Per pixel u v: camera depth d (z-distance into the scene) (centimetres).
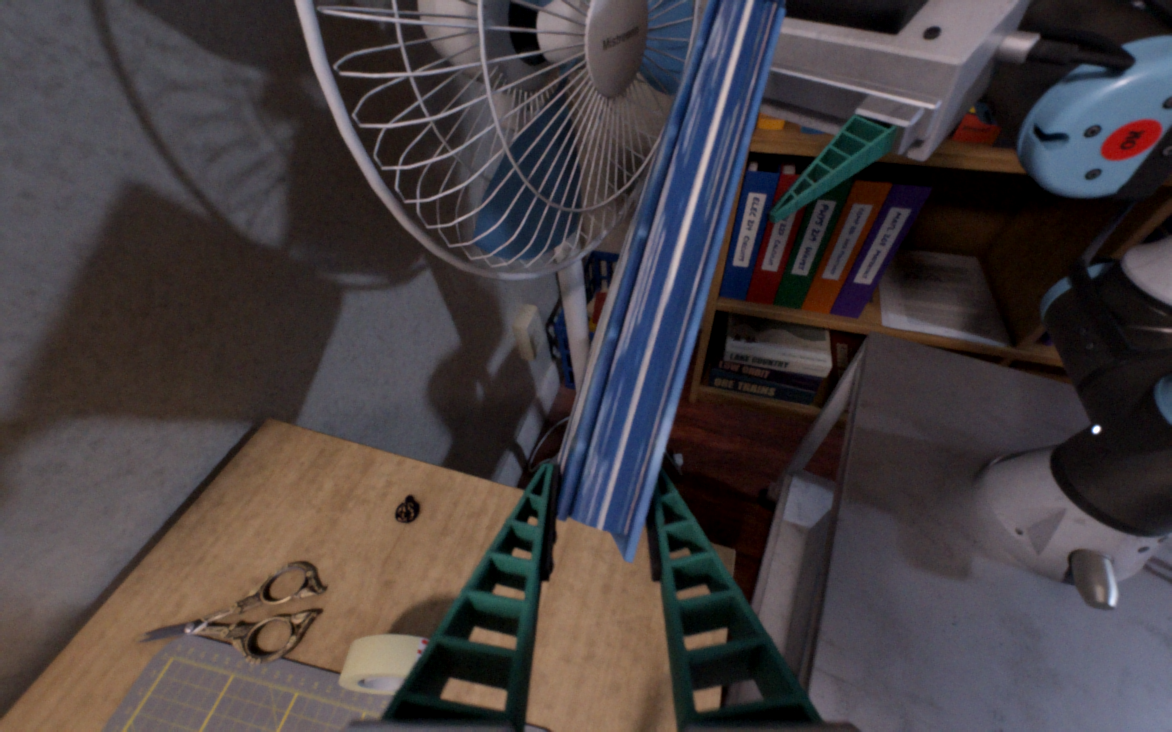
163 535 37.8
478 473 95.1
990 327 89.0
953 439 51.0
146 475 35.8
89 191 29.4
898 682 37.3
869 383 56.5
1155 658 37.3
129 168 31.1
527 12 42.1
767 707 6.7
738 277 93.9
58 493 30.9
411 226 30.5
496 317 89.0
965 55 17.6
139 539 36.2
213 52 34.5
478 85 68.2
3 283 26.6
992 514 43.7
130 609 33.0
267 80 38.7
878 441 51.3
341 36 44.7
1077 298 40.9
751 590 97.4
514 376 103.6
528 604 8.3
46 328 28.7
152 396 35.1
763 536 104.5
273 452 40.9
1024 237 89.5
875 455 50.3
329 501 37.5
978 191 92.4
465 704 6.8
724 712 6.7
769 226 83.1
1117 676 36.7
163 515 37.5
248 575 34.0
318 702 28.6
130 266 32.2
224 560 34.9
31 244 27.4
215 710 28.6
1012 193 90.8
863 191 73.5
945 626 39.6
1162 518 33.6
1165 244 35.0
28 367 28.3
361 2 46.1
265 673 29.7
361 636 31.0
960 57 17.6
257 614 32.3
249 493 38.4
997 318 90.4
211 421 39.8
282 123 40.7
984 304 93.1
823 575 44.7
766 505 106.9
